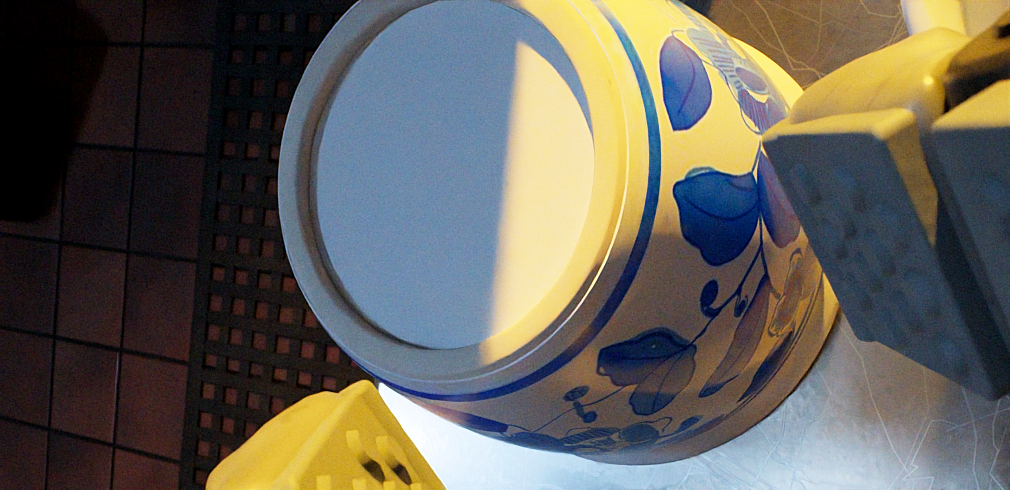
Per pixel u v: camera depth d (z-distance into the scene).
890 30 0.175
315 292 0.140
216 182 1.414
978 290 0.050
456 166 0.131
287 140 0.140
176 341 1.482
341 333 0.139
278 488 0.052
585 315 0.125
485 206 0.130
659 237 0.125
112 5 1.475
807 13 0.180
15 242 1.611
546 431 0.150
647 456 0.195
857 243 0.060
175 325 1.480
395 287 0.137
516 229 0.128
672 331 0.137
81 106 1.521
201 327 1.451
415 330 0.136
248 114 1.381
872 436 0.182
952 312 0.051
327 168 0.140
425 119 0.133
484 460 0.217
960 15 0.110
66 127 1.532
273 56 1.352
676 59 0.128
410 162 0.134
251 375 1.431
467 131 0.130
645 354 0.137
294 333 1.380
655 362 0.140
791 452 0.189
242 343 1.422
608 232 0.121
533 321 0.126
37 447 1.634
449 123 0.131
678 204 0.126
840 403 0.184
